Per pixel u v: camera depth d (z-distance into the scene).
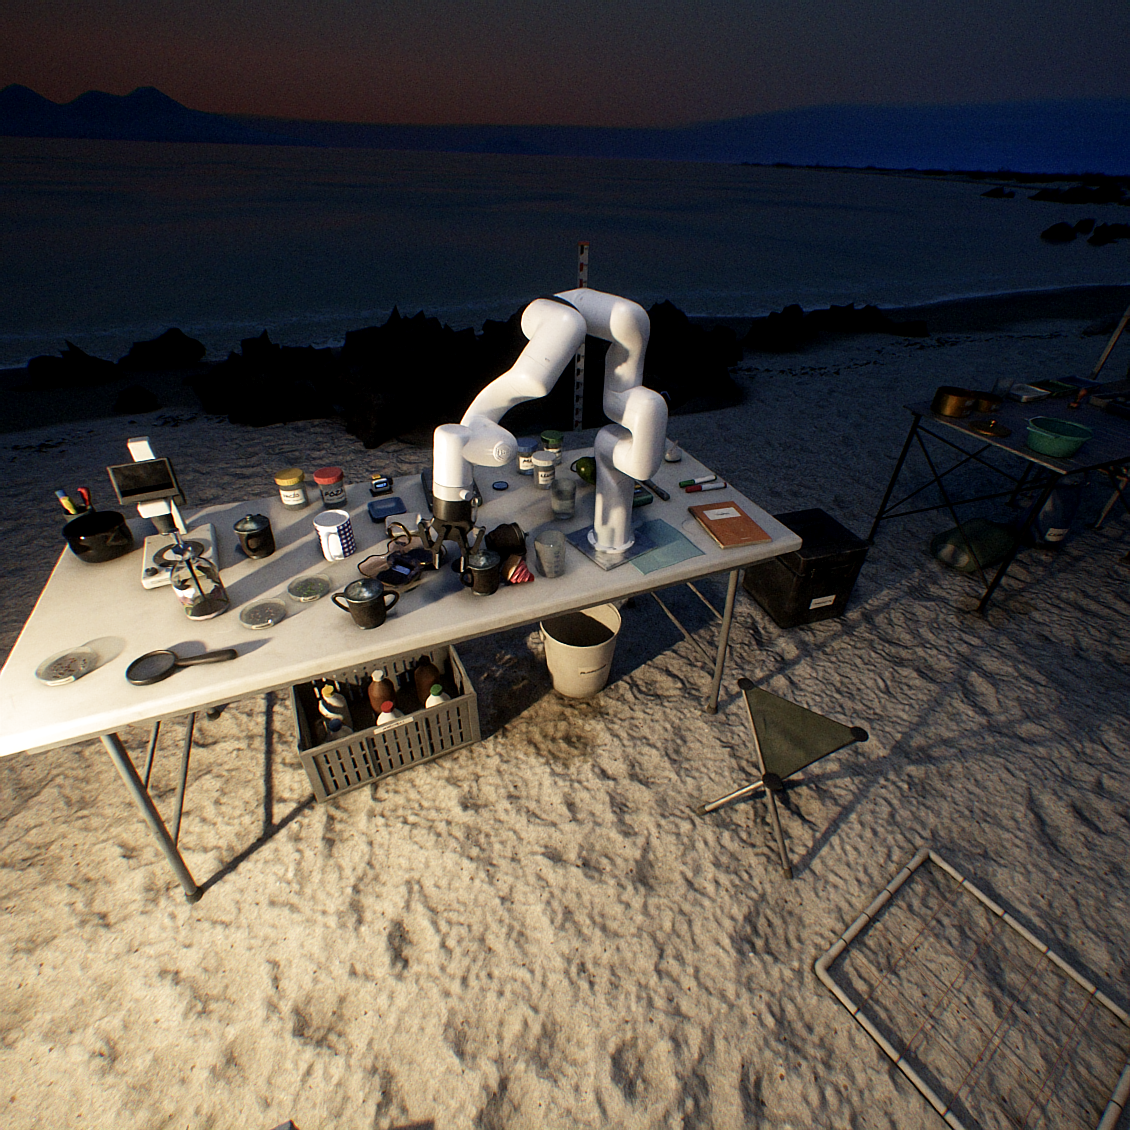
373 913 1.430
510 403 1.154
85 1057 1.190
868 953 1.391
